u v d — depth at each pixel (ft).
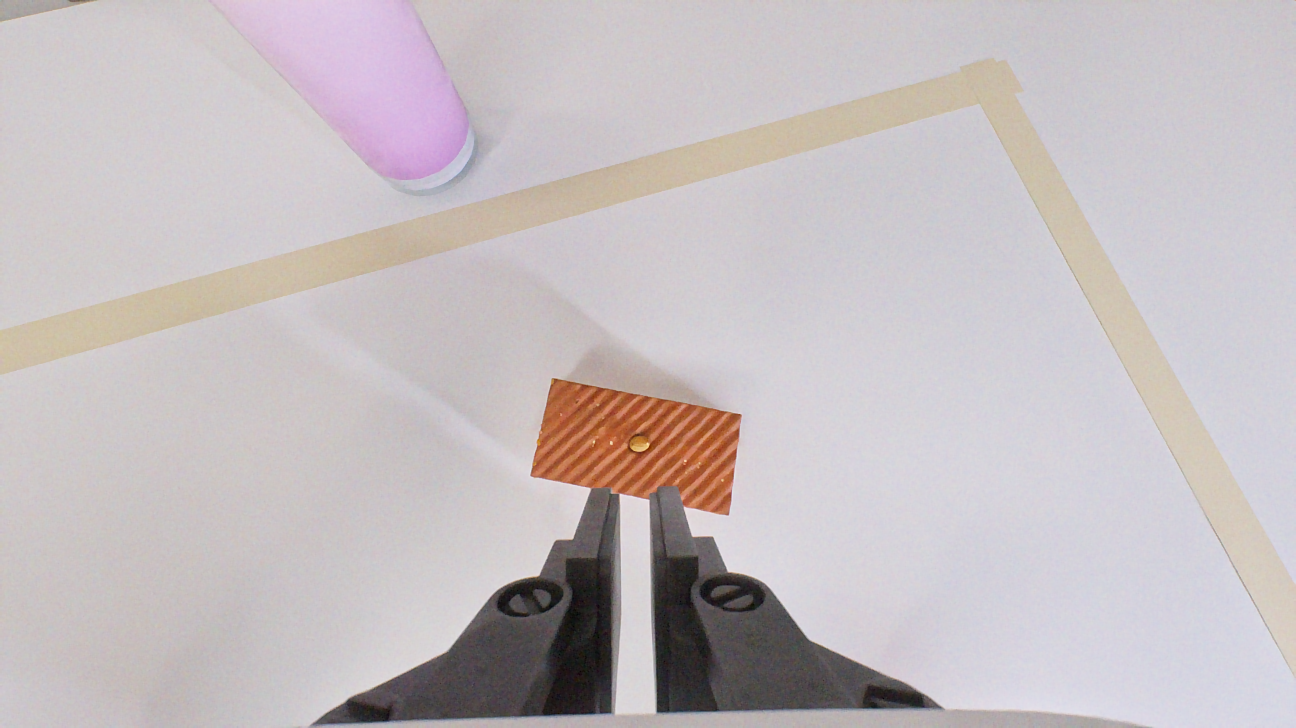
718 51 1.014
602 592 0.226
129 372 0.828
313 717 0.708
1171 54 1.032
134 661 0.722
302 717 0.708
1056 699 0.730
